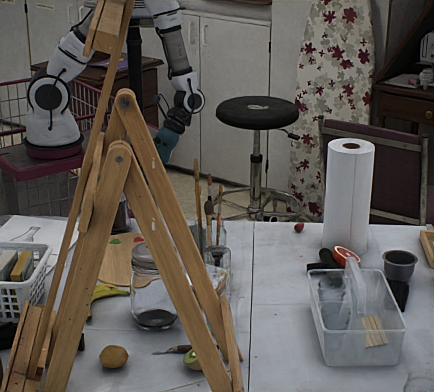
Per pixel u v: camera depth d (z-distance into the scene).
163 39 2.327
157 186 1.539
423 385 1.629
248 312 1.879
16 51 5.082
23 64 5.082
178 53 2.316
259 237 2.234
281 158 4.143
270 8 3.983
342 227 2.096
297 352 1.732
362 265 2.088
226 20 4.107
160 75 4.464
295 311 1.884
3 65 5.195
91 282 1.289
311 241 2.212
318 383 1.634
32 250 1.943
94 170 1.365
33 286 1.830
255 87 4.126
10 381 1.488
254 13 4.046
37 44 4.953
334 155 2.044
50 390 1.360
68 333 1.321
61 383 1.356
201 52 4.254
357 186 2.054
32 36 4.957
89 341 1.769
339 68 3.675
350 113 3.696
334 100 3.727
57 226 2.283
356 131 2.831
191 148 4.498
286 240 2.218
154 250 1.296
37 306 1.814
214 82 4.266
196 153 4.488
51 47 4.891
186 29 4.264
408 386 1.625
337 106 3.725
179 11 2.290
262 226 2.298
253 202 3.697
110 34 1.073
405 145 2.747
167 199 1.550
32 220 2.318
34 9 4.874
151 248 1.294
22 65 5.090
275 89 4.036
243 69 4.134
